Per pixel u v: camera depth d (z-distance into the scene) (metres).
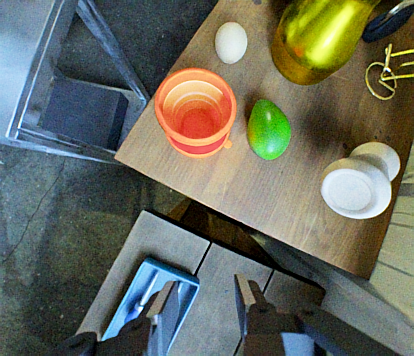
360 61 0.311
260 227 0.248
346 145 0.288
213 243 0.302
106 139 0.776
